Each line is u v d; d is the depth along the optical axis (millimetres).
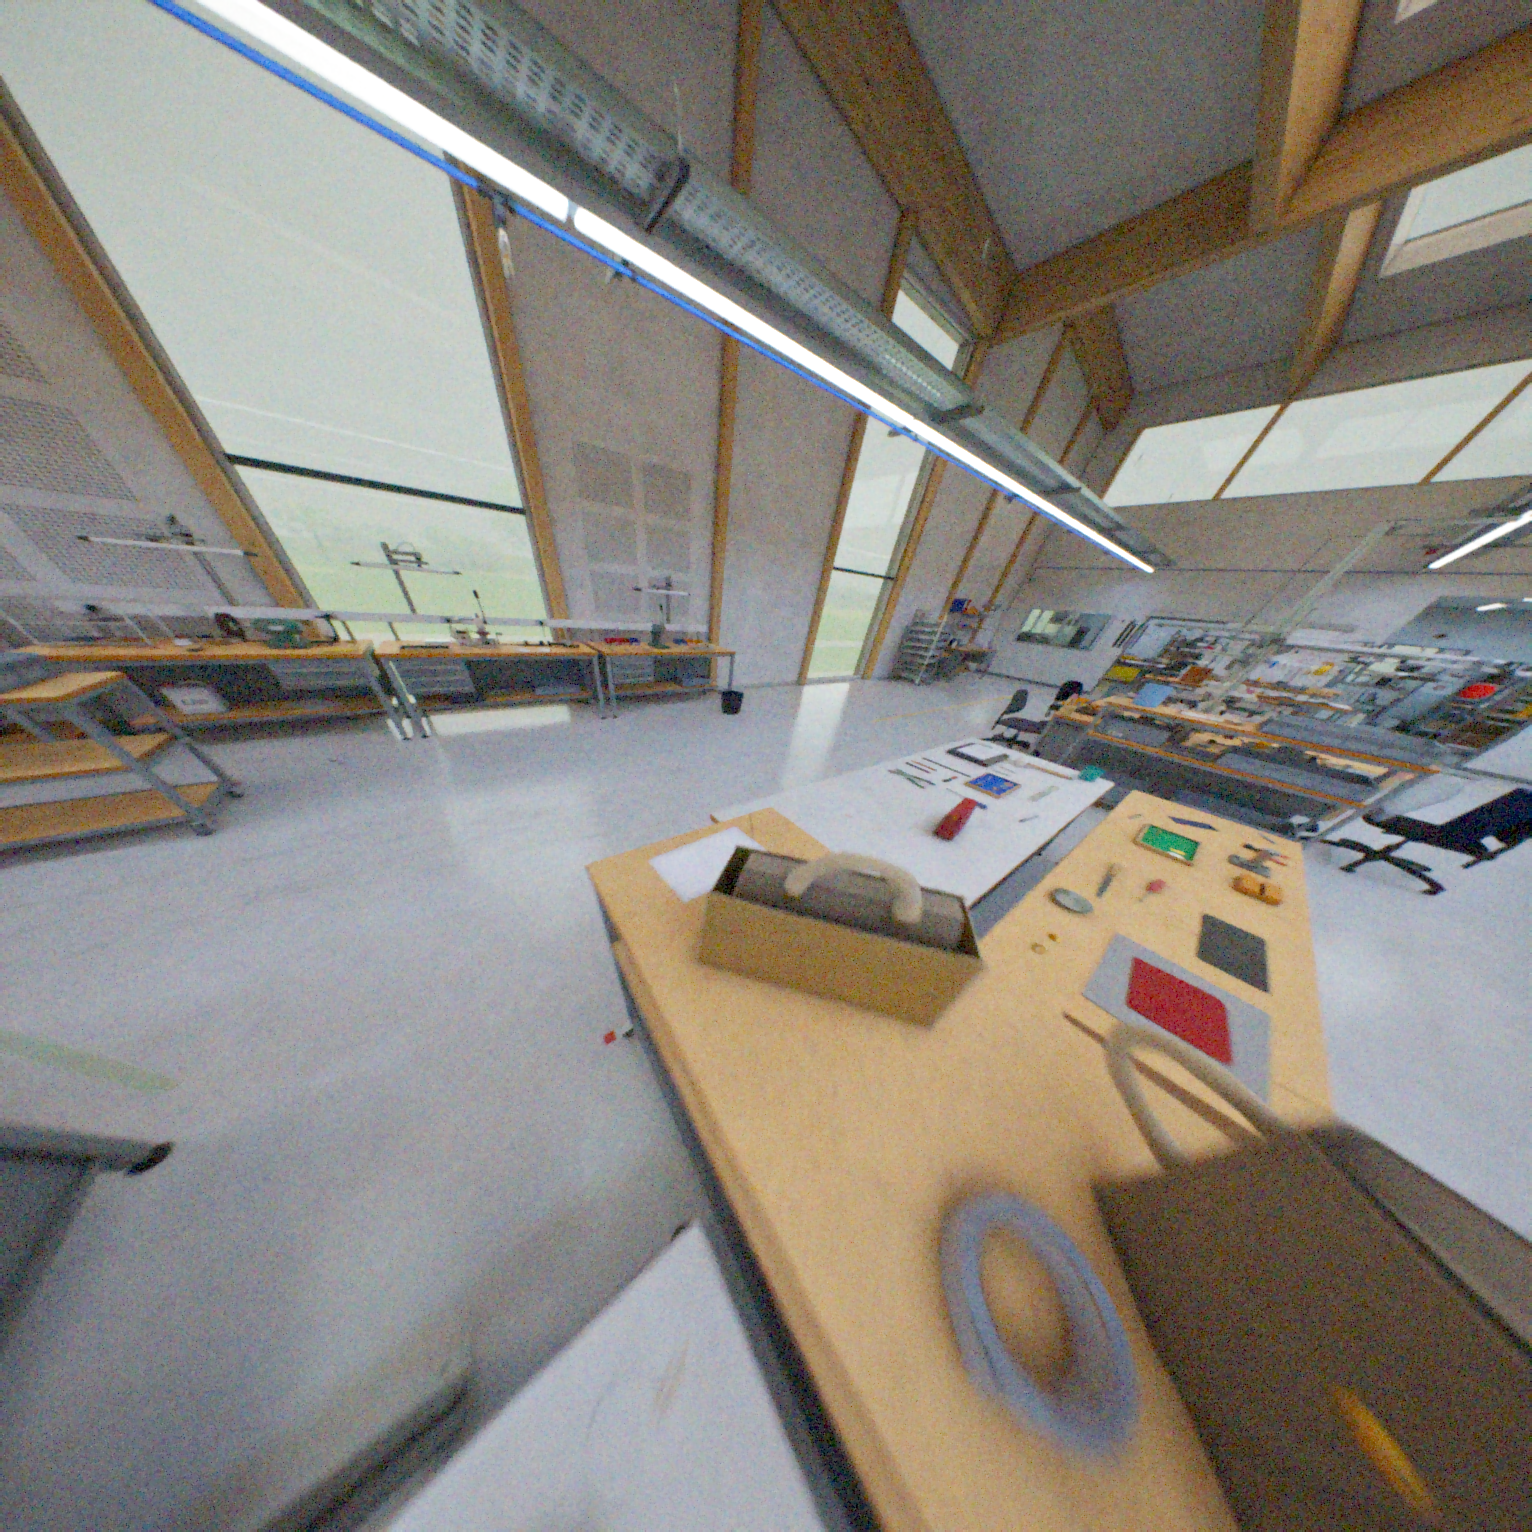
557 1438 346
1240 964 933
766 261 1416
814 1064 416
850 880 445
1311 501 5571
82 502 2073
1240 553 6195
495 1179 887
